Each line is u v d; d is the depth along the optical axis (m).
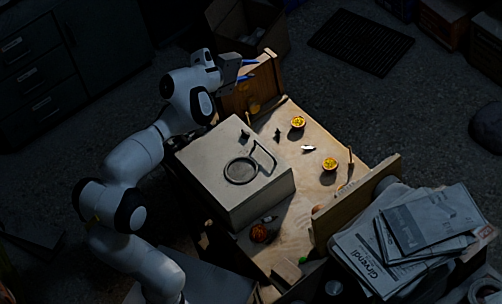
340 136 3.978
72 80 4.133
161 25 4.444
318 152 2.975
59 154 4.188
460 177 3.730
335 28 4.400
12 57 3.827
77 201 2.239
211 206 2.875
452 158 3.800
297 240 2.767
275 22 4.093
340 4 4.529
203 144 2.908
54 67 4.015
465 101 3.988
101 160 4.120
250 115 3.107
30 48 3.861
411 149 3.867
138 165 2.225
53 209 3.981
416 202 2.261
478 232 2.429
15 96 3.970
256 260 2.746
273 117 3.105
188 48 4.503
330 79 4.208
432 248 2.194
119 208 2.176
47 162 4.168
